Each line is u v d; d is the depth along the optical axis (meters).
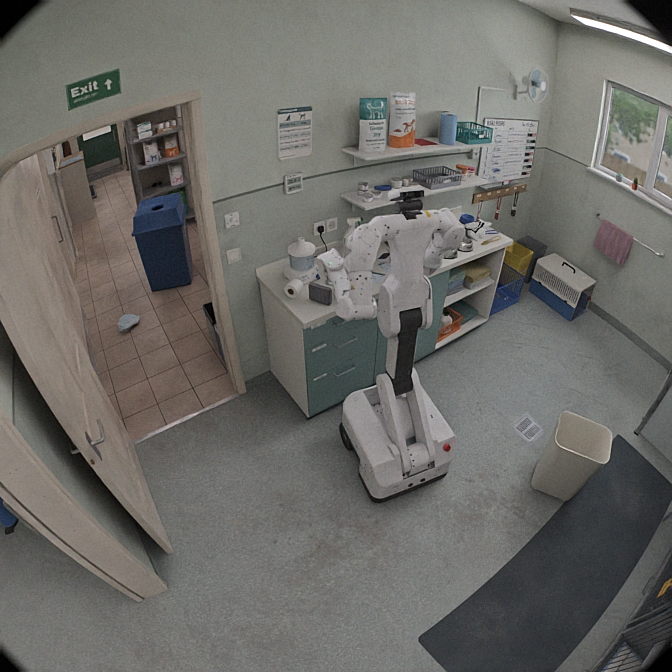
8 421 0.870
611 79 2.365
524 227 3.974
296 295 2.240
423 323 1.900
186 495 2.309
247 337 2.687
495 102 2.683
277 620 1.758
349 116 2.140
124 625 1.616
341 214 2.549
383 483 2.116
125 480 1.782
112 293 3.940
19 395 1.073
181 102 1.572
